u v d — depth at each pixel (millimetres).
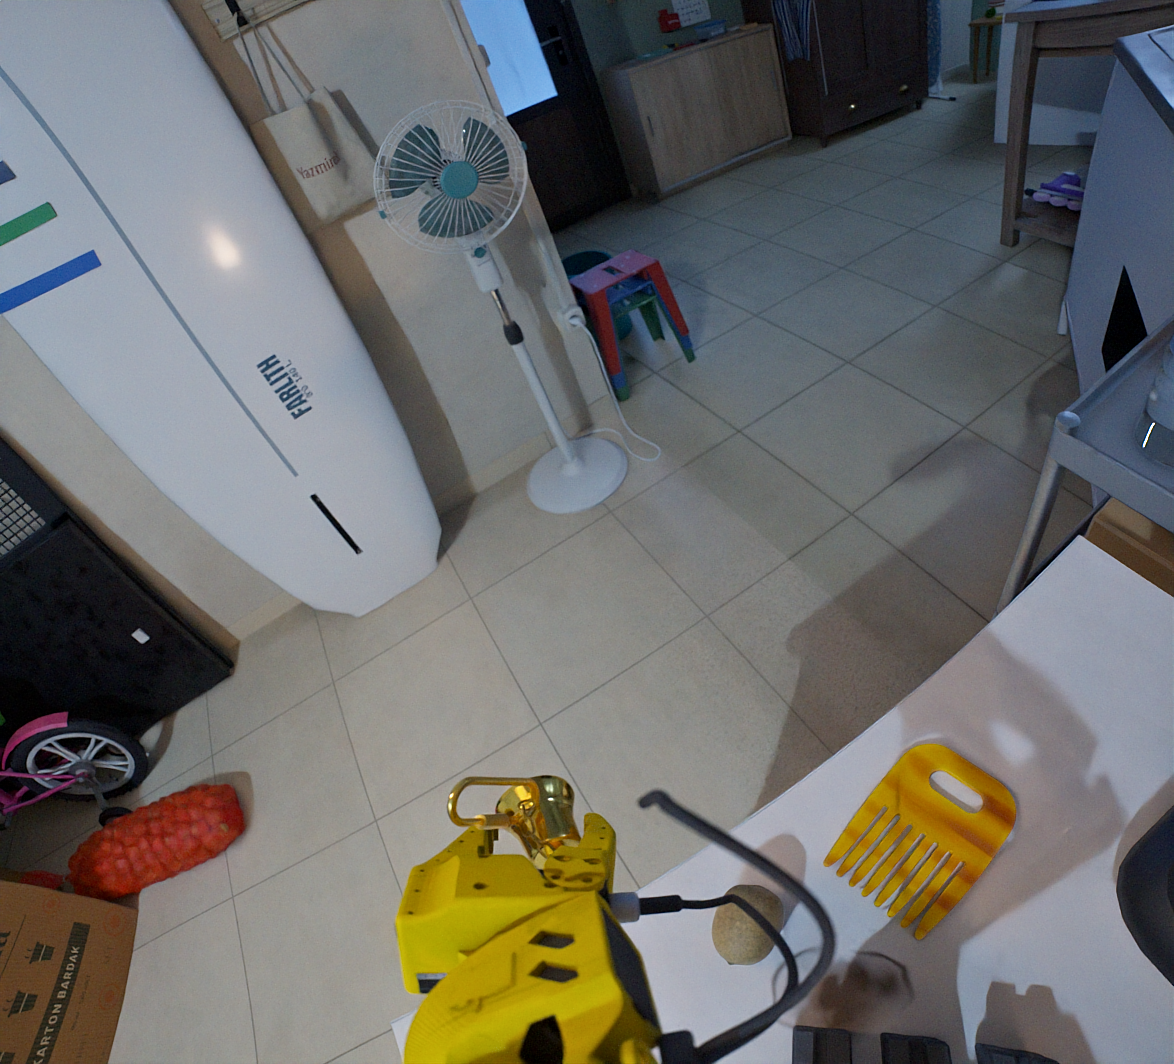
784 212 2911
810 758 1213
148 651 1673
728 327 2346
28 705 1555
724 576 1594
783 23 2880
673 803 104
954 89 3704
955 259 2238
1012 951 274
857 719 1235
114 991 1193
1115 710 336
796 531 1618
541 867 248
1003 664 388
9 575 1368
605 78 3064
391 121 1363
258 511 1546
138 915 1353
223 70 1122
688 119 3166
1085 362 1412
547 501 1950
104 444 1441
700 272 2708
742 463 1844
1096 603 388
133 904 1379
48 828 1646
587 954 133
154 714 1782
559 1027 125
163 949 1269
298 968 1170
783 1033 283
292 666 1835
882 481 1635
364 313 1615
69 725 1440
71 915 1190
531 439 2100
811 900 101
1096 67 2382
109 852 1334
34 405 1293
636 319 2582
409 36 1259
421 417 1871
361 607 1860
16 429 1296
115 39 910
